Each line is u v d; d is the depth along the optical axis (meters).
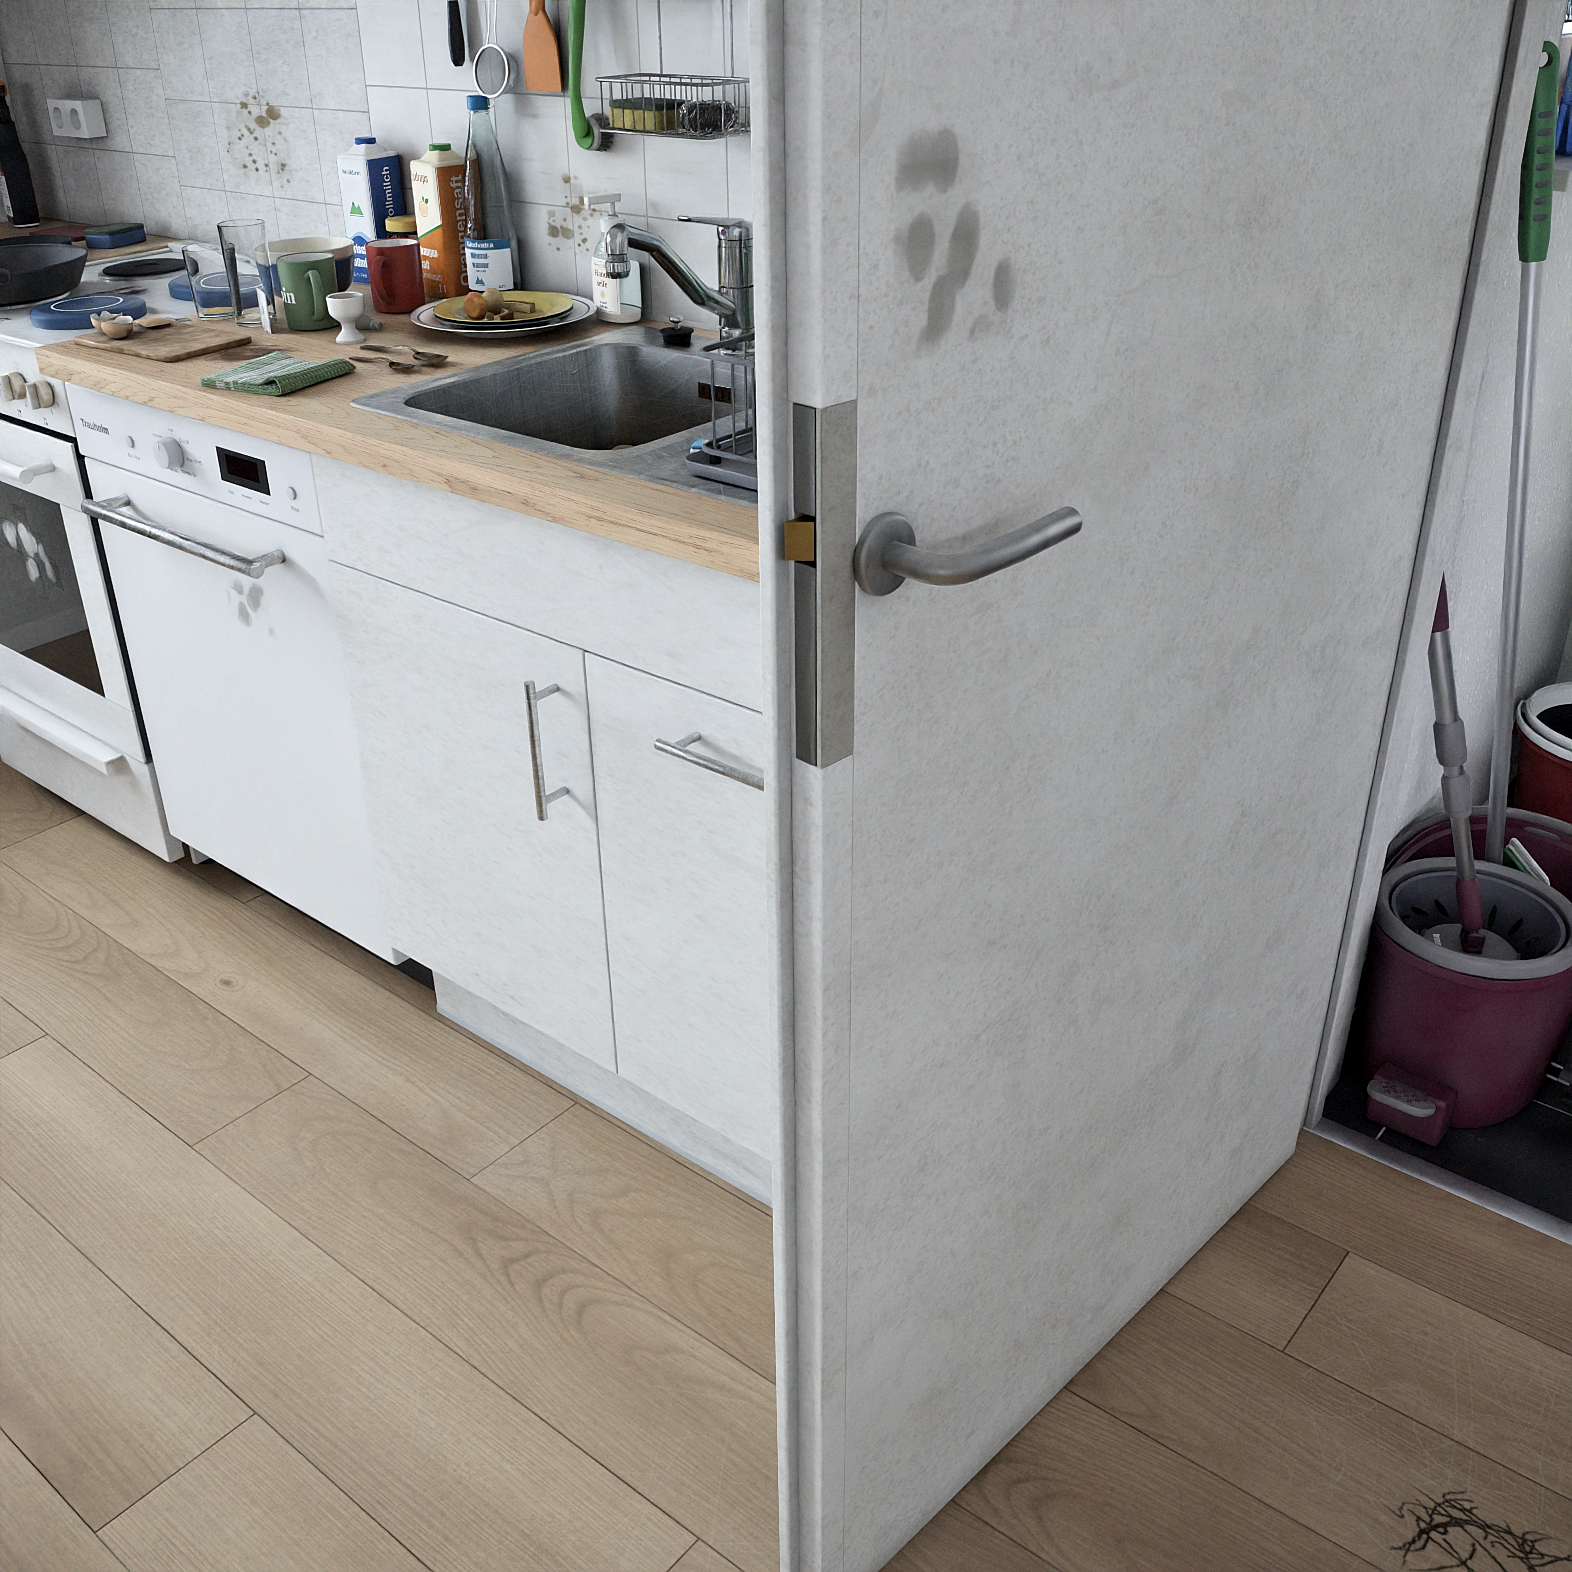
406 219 2.360
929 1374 1.404
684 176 2.059
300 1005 2.295
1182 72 1.015
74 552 2.329
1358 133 1.214
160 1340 1.741
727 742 1.544
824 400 0.872
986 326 0.955
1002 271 0.948
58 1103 2.103
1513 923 2.056
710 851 1.627
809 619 0.942
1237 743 1.428
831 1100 1.125
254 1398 1.670
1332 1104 2.072
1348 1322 1.743
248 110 2.605
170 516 2.114
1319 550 1.418
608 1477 1.581
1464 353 1.536
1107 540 1.142
